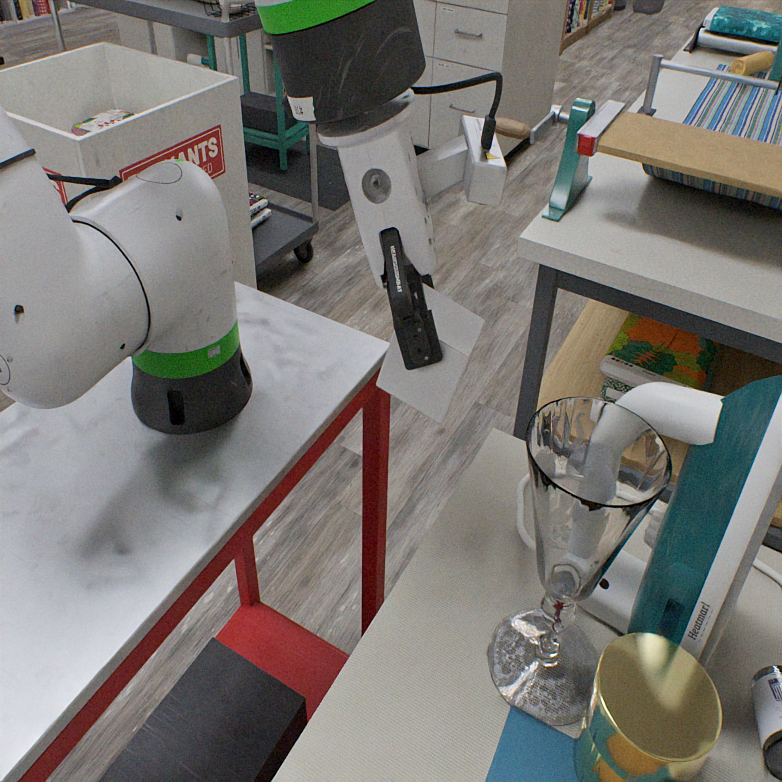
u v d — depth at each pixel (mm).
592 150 1165
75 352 607
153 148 1861
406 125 489
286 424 851
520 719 521
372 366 947
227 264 782
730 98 1839
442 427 2199
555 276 1232
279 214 2898
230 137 2114
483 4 3186
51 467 780
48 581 669
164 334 764
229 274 792
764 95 1873
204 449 812
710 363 1459
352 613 1684
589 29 6195
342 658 1422
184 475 780
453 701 530
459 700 531
